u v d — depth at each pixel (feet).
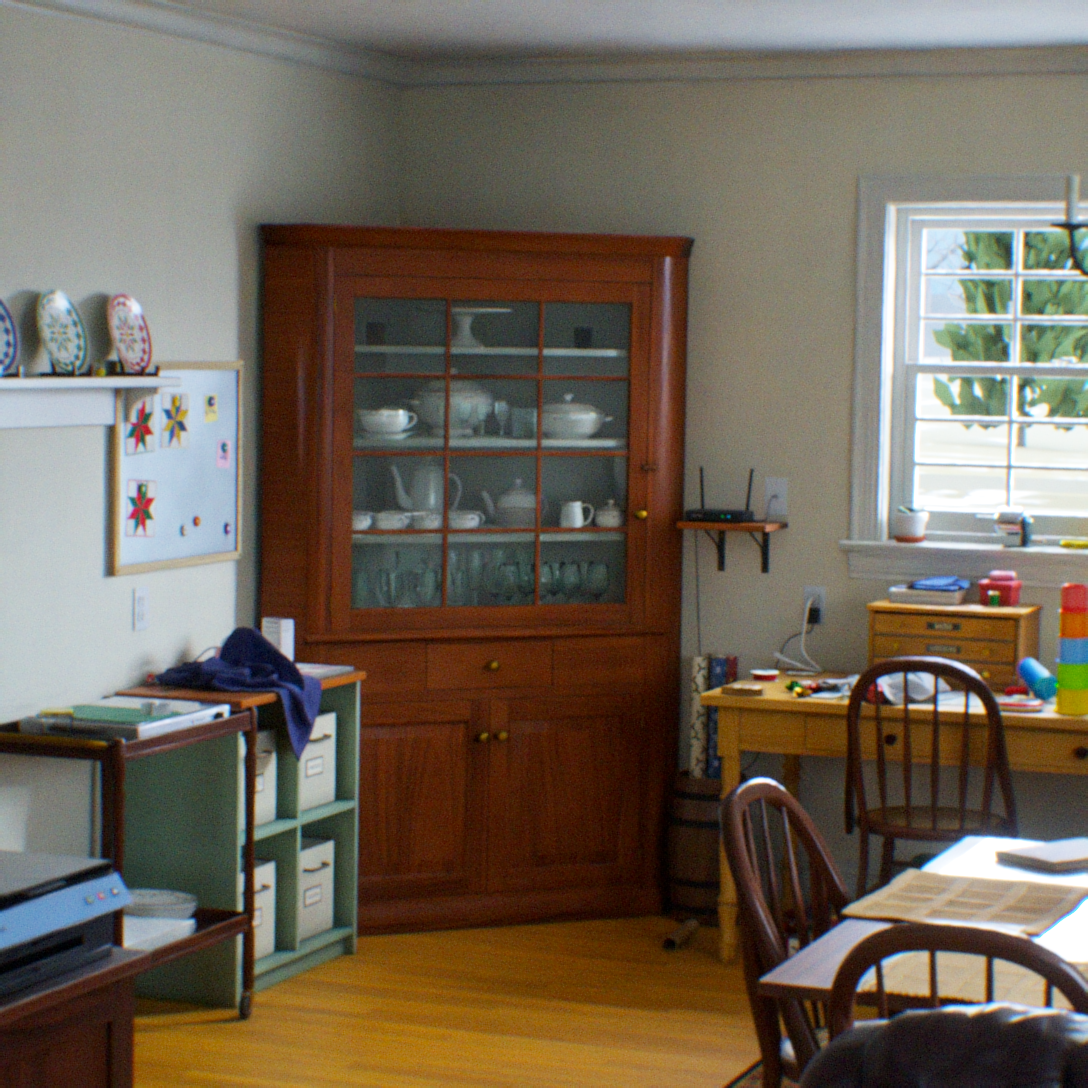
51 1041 13.342
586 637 27.361
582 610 27.328
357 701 25.664
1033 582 26.876
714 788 27.222
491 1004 23.957
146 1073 21.508
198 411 25.189
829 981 14.261
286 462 26.178
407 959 25.649
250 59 25.954
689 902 27.345
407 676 26.647
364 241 26.118
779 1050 16.348
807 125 27.469
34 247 22.644
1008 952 12.663
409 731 26.714
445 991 24.405
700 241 27.945
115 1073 13.920
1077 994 12.659
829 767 27.768
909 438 27.553
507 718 27.092
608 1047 22.551
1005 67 26.586
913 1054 9.621
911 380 27.511
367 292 26.218
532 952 26.037
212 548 25.542
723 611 28.082
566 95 28.382
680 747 28.336
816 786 27.829
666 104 27.993
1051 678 25.327
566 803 27.410
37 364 22.759
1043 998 13.916
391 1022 23.258
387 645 26.544
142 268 24.268
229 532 25.777
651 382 27.444
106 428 23.816
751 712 25.488
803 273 27.571
